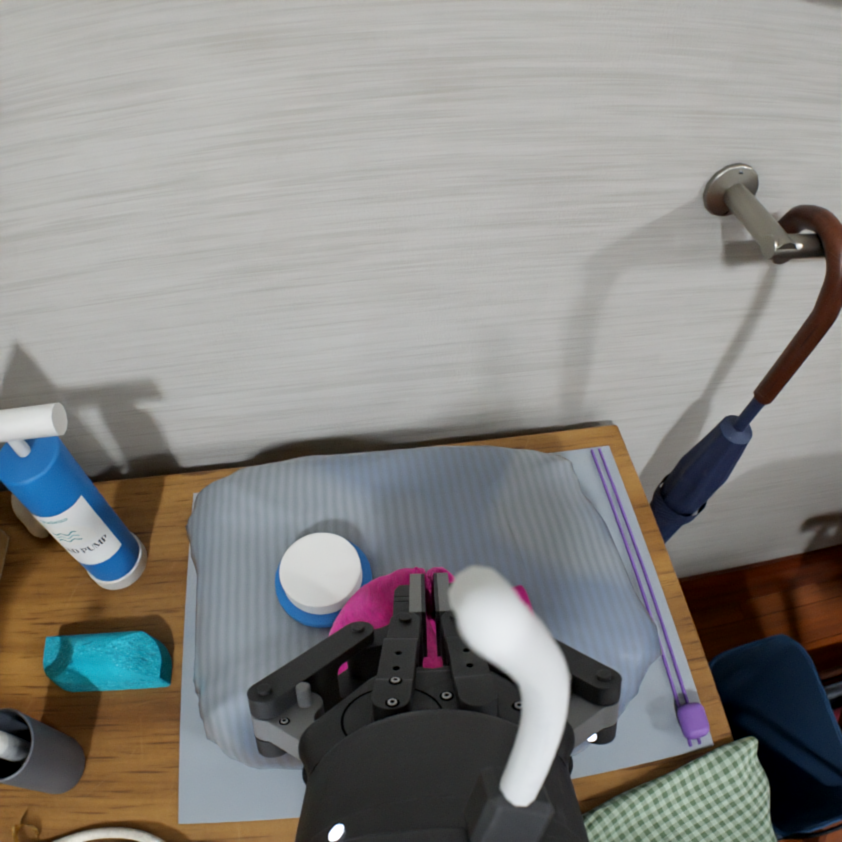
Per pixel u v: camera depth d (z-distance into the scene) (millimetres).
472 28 334
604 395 629
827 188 446
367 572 424
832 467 844
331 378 559
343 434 626
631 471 589
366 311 501
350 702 190
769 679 935
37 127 340
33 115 334
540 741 81
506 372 582
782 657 890
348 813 122
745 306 548
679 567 1061
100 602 514
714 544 1002
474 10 325
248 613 418
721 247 488
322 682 209
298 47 331
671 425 690
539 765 85
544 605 412
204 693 390
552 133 394
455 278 485
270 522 457
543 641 59
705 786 403
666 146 408
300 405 583
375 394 584
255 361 530
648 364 598
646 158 415
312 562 411
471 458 496
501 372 581
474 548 441
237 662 395
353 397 583
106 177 376
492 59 350
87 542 459
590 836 382
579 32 340
